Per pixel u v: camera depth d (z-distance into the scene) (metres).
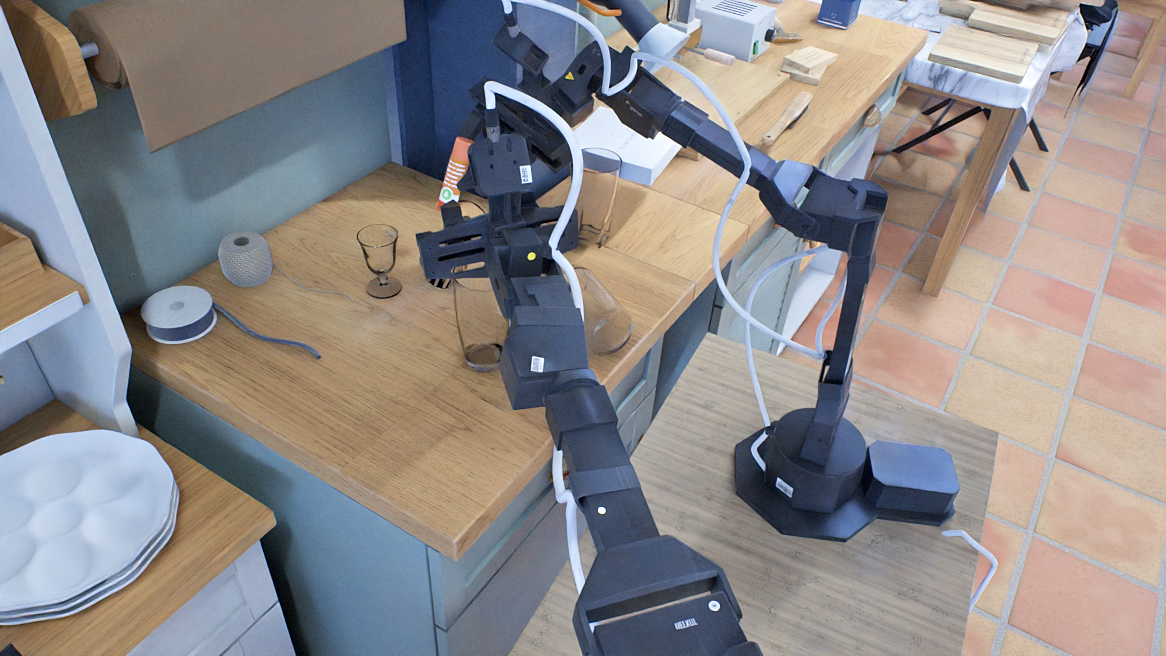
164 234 1.229
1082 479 2.311
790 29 2.201
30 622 0.939
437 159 1.669
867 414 1.330
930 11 2.798
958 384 2.570
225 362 1.162
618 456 0.623
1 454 1.111
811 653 1.020
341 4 1.168
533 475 1.088
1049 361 2.675
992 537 2.147
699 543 1.130
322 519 1.133
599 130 1.449
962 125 3.893
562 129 0.650
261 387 1.131
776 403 1.337
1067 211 3.371
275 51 1.105
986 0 2.767
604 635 0.530
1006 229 3.245
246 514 1.063
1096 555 2.124
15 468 1.044
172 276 1.270
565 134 0.649
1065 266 3.079
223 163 1.268
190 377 1.137
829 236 0.934
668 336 1.780
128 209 1.164
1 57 0.757
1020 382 2.593
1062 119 4.001
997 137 2.513
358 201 1.480
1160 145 3.856
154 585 0.982
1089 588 2.049
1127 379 2.632
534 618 1.034
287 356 1.178
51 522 0.999
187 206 1.244
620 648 0.525
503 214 0.761
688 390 1.348
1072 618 1.985
